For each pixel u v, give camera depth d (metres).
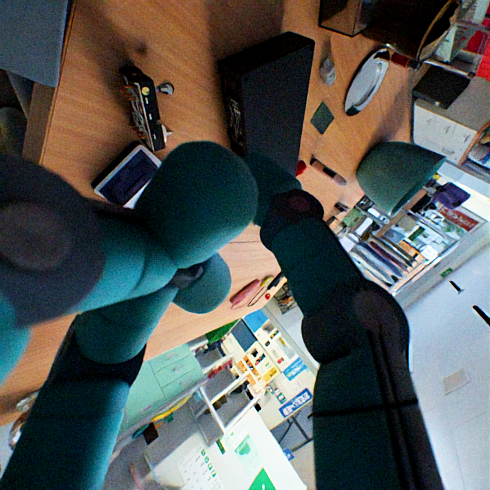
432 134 3.102
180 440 2.249
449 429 2.189
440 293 6.081
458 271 6.538
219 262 0.066
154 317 0.055
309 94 0.531
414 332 5.110
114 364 0.056
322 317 0.051
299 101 0.419
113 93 0.303
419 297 7.466
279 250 0.063
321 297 0.052
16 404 0.648
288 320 4.261
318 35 0.437
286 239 0.062
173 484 1.985
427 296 6.819
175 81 0.339
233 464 2.339
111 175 0.356
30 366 0.577
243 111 0.362
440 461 1.979
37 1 0.179
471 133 2.506
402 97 0.842
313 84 0.517
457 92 2.393
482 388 2.302
